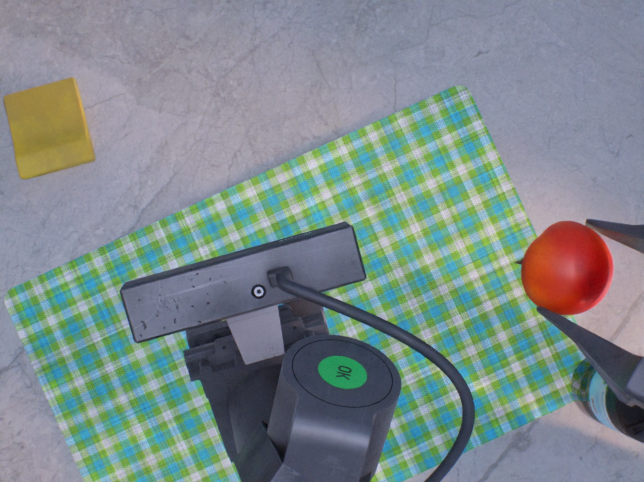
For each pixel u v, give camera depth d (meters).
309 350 0.528
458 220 0.999
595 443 0.993
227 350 0.610
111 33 1.008
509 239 0.999
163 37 1.008
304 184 1.000
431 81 1.006
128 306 0.563
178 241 0.998
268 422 0.583
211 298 0.566
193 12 1.009
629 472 0.992
